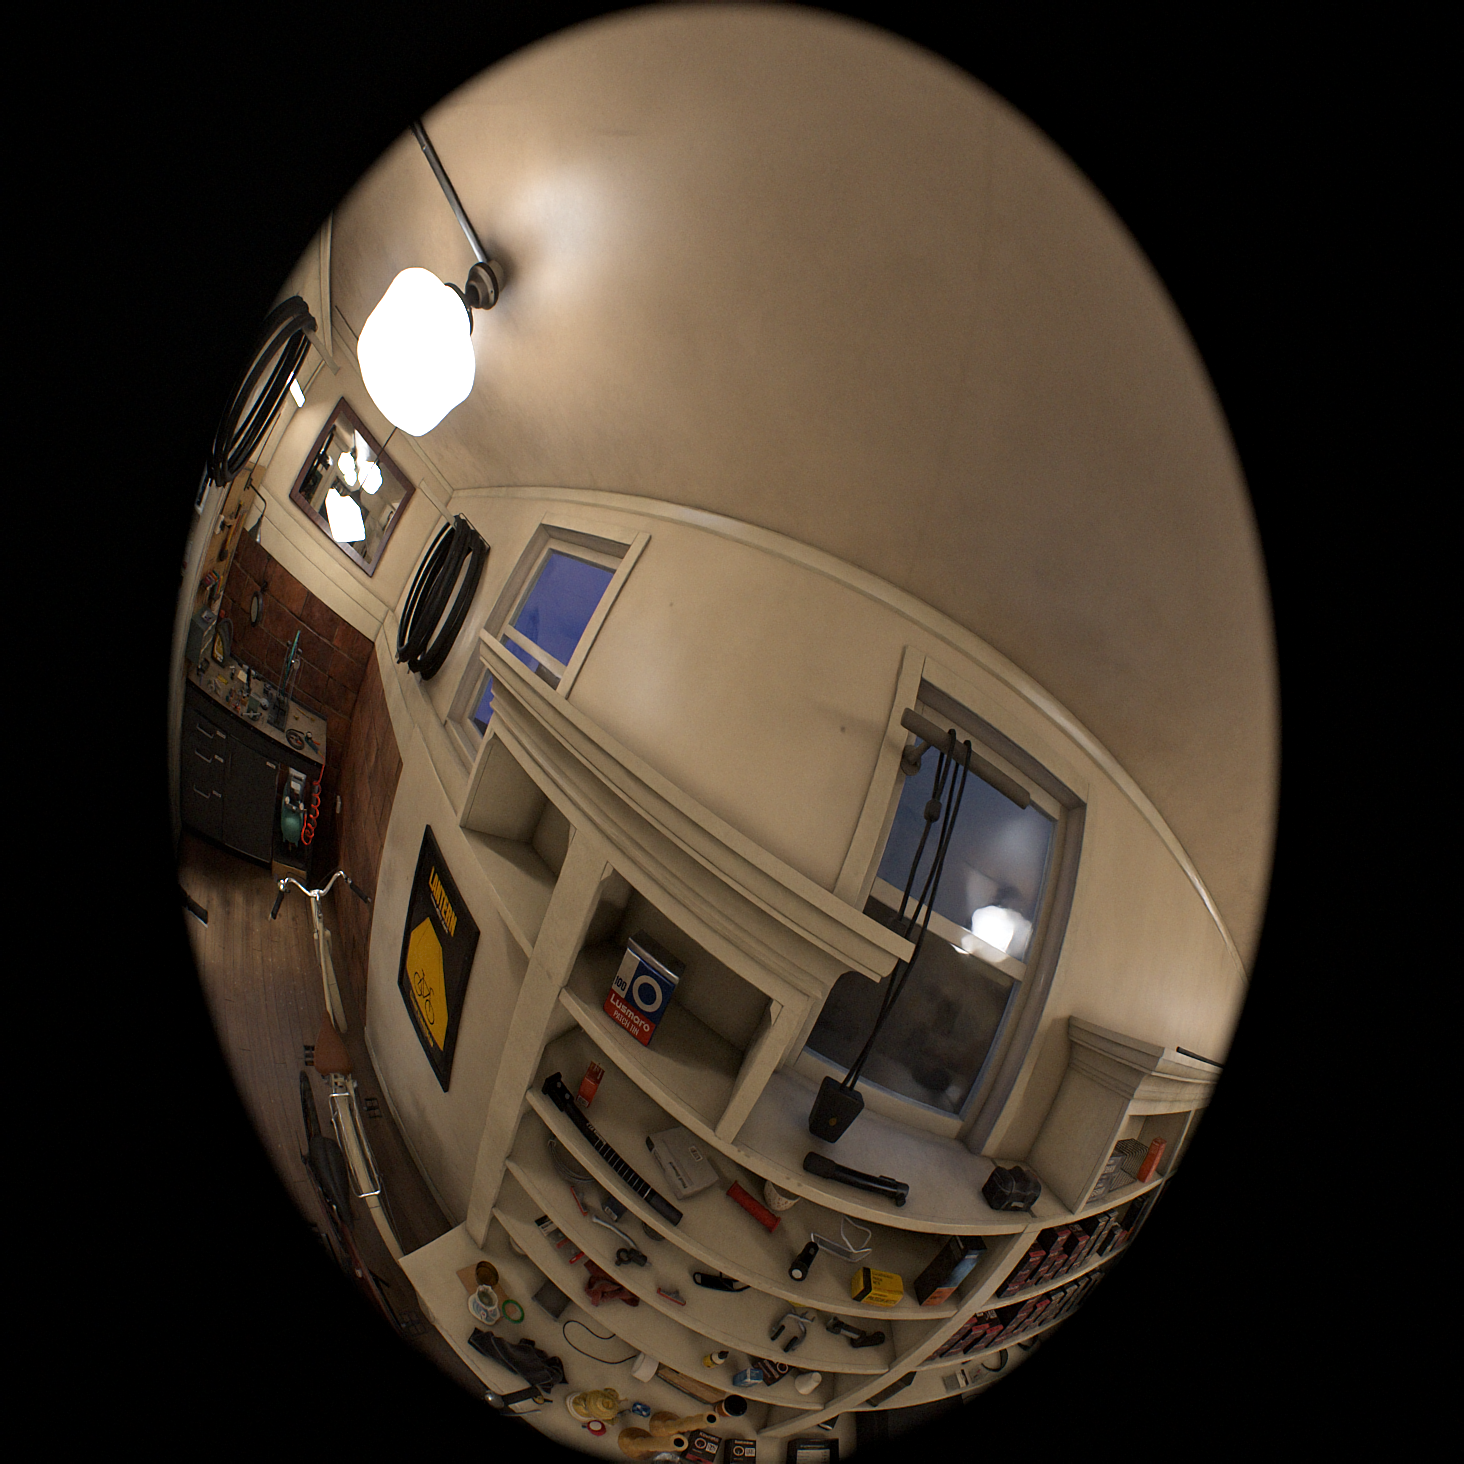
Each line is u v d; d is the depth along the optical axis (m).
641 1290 0.241
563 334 0.549
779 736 0.765
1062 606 0.417
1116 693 0.382
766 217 0.238
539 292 0.430
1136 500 0.144
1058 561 0.368
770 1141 0.366
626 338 0.535
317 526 0.761
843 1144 0.399
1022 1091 0.369
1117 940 0.362
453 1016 0.646
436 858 0.800
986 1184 0.238
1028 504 0.354
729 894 0.407
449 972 0.697
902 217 0.151
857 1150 0.387
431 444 1.331
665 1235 0.289
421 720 1.057
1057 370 0.156
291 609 0.701
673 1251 0.365
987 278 0.144
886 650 0.756
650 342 0.531
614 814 0.475
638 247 0.329
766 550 0.901
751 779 0.754
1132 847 0.403
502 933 0.700
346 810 1.211
